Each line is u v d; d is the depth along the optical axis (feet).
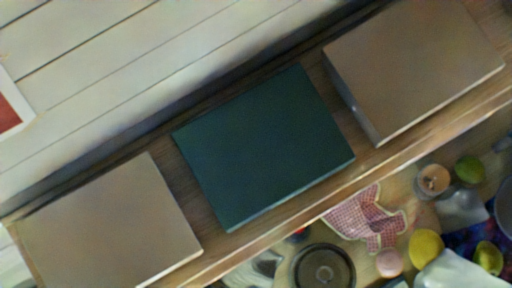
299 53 4.927
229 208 4.522
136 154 4.868
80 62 3.414
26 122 3.665
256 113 4.604
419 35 4.676
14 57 3.045
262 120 4.598
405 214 7.125
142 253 4.484
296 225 5.793
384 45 4.666
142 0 3.210
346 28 4.989
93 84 3.724
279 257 7.060
